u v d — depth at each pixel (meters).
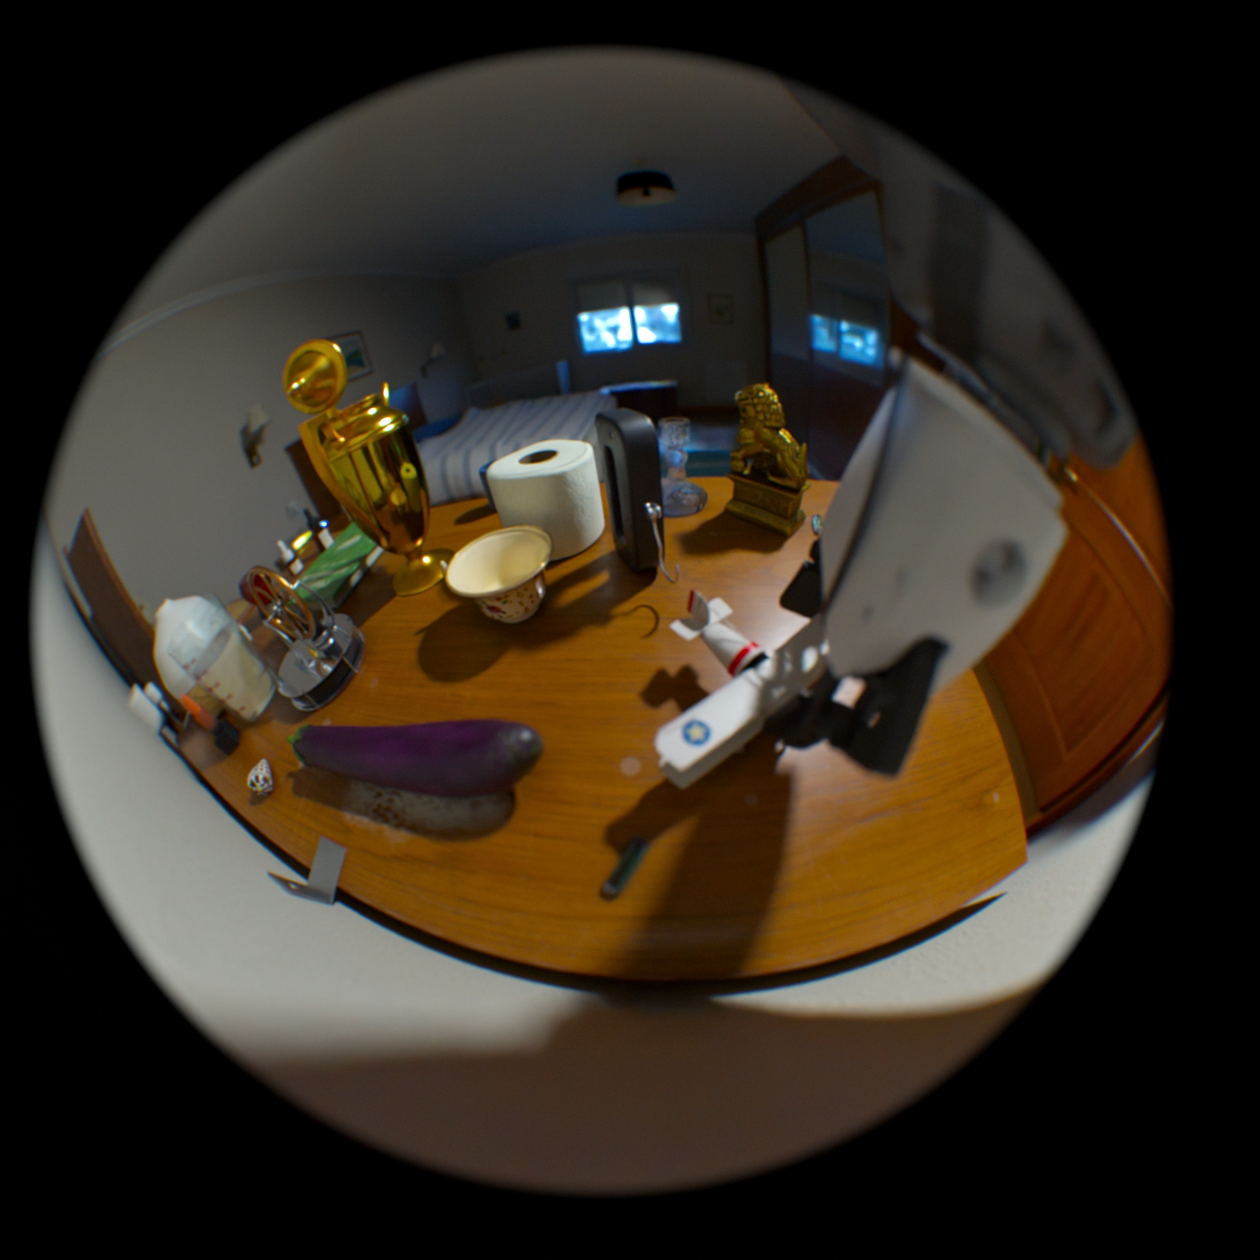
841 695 0.204
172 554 0.801
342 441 0.227
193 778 0.199
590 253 2.712
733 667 0.193
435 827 0.181
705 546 0.340
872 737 0.085
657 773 0.193
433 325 2.769
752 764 0.186
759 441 0.303
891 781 0.154
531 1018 0.075
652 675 0.243
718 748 0.167
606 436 0.251
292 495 1.637
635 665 0.251
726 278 2.754
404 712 0.247
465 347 3.504
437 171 0.597
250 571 0.206
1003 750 0.130
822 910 0.116
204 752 0.223
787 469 0.297
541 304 3.261
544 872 0.159
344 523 1.788
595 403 2.312
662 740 0.159
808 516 0.361
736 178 0.930
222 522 1.125
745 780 0.180
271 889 0.095
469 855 0.168
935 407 0.055
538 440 1.654
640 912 0.138
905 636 0.078
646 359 3.736
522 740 0.164
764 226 1.560
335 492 0.226
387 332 2.143
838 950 0.097
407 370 2.571
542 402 2.650
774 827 0.157
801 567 0.183
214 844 0.089
